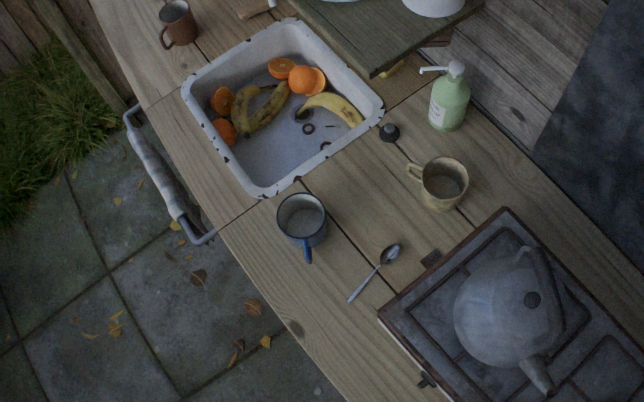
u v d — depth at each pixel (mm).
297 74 1138
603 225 880
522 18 747
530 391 675
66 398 1406
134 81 1062
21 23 1924
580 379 680
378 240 888
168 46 1076
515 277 621
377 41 742
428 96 1040
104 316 1594
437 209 893
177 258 1728
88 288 1646
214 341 1580
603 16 597
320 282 848
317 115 1157
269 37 1132
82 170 1900
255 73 1194
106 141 1973
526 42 779
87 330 1559
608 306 818
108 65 1686
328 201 924
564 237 888
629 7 550
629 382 670
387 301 832
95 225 1778
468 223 904
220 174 948
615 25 588
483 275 663
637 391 632
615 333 715
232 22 1146
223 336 1591
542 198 928
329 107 1128
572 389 672
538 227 899
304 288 842
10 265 1657
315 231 891
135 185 1873
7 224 1743
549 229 896
